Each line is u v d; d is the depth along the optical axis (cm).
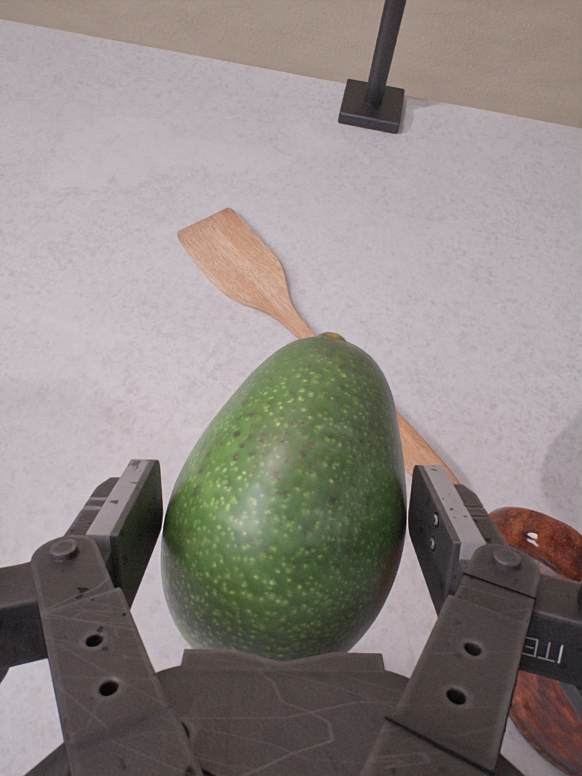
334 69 70.1
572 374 40.6
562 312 43.4
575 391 39.8
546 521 23.7
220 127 51.6
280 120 52.7
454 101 70.4
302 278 43.2
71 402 36.6
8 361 37.7
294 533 12.4
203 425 36.4
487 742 6.3
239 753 6.7
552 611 9.7
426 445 35.9
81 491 33.7
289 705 7.4
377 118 52.0
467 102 70.2
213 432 14.5
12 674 28.7
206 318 40.7
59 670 7.2
